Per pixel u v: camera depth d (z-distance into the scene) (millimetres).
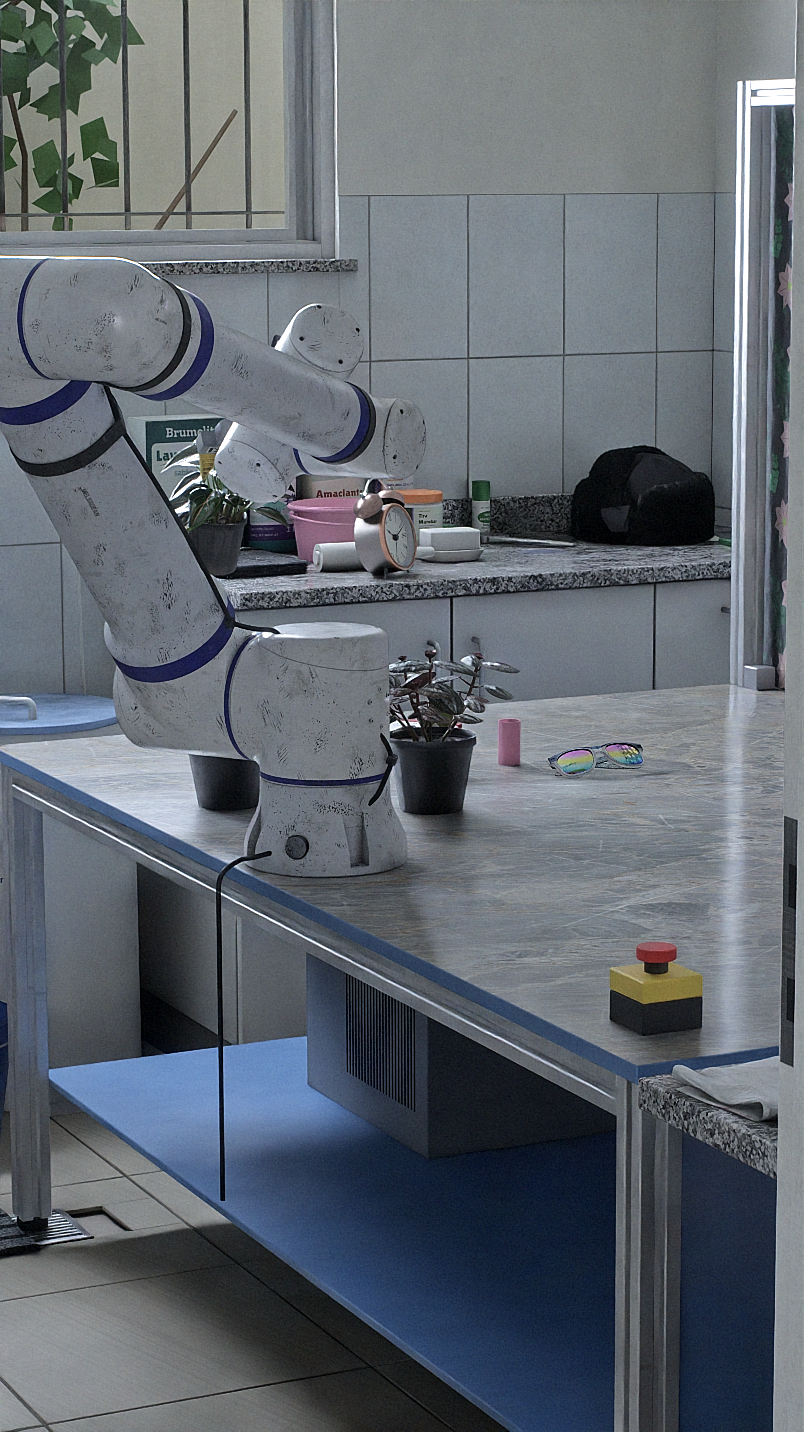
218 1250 4728
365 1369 4257
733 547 5214
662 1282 3100
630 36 6076
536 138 6022
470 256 5997
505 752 4546
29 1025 4764
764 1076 2912
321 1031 4674
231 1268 4649
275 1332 4394
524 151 6016
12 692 5735
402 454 3959
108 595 3794
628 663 5642
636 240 6145
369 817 3860
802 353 2279
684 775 4471
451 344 6008
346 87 5841
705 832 4089
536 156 6028
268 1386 4199
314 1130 4515
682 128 6154
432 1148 4380
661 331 6198
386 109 5882
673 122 6143
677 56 6126
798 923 2319
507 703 5075
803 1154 2337
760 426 5163
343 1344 4353
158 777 4472
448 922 3609
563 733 4805
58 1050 5416
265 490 4033
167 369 3520
